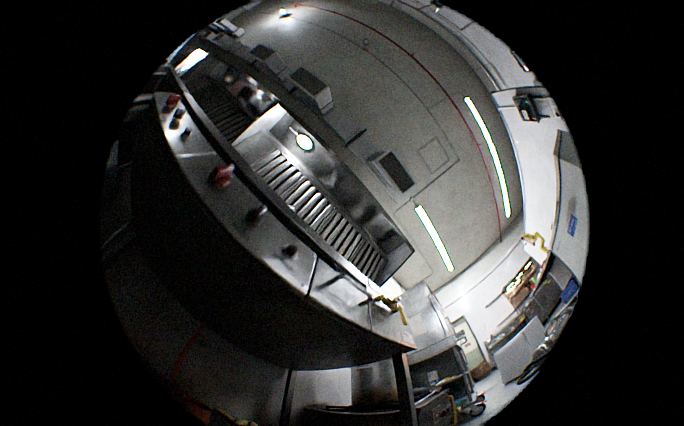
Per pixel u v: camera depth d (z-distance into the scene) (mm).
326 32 1251
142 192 135
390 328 336
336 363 410
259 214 206
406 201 2968
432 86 1842
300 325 268
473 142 2278
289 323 268
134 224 182
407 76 1813
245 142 1210
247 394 273
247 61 1320
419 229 3233
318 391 542
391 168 1735
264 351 410
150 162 110
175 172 132
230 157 262
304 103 2061
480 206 2926
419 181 2779
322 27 1135
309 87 1221
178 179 138
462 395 367
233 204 203
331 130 2421
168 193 146
